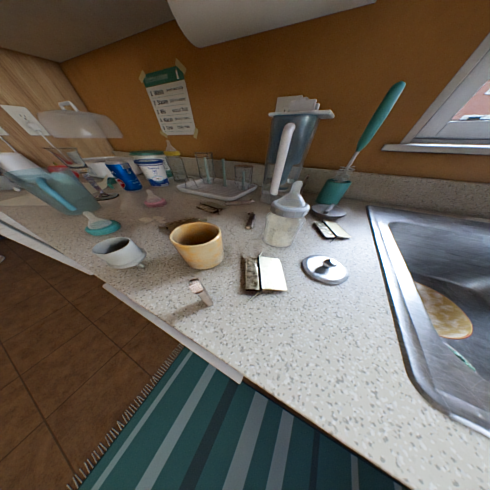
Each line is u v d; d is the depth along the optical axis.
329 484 0.465
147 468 0.484
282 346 0.138
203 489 0.456
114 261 0.171
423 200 0.397
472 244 0.319
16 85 0.550
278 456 0.505
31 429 0.547
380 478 0.474
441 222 0.344
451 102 0.330
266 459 0.500
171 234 0.181
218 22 0.210
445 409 0.106
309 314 0.164
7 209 0.377
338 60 0.302
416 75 0.277
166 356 0.732
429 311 0.309
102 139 0.808
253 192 0.517
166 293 0.183
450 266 0.370
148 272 0.211
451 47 0.245
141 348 0.758
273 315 0.162
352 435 0.097
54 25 0.387
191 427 0.552
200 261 0.191
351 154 0.405
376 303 0.176
